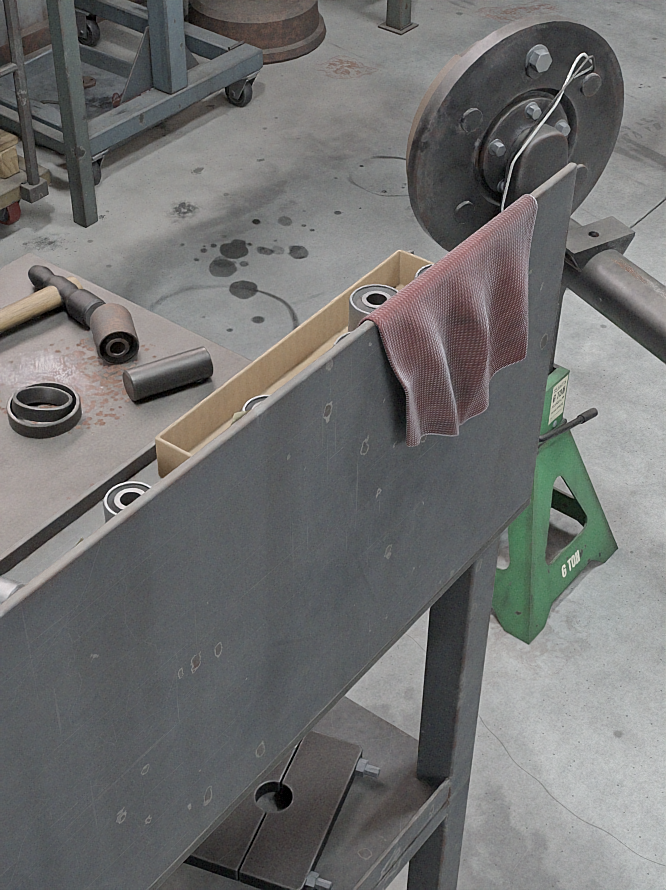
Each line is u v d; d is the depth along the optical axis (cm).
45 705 68.4
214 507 73.7
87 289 134.7
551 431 204.9
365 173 322.6
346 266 293.3
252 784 92.1
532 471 111.0
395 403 86.1
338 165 325.3
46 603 65.0
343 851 129.5
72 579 65.9
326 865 128.3
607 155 197.5
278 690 89.4
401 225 305.7
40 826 72.7
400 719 203.7
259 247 298.3
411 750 138.2
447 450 95.6
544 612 216.4
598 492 241.1
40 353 126.9
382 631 99.4
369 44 374.3
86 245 298.4
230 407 92.6
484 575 116.4
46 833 73.4
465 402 92.6
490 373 95.1
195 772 84.6
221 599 78.4
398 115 344.1
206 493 72.5
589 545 223.1
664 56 370.6
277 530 80.5
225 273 290.7
